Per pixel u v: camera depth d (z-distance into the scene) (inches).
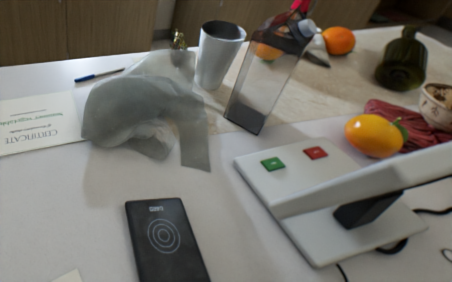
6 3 69.53
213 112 25.13
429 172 9.66
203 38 25.25
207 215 18.09
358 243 16.13
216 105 25.81
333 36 30.81
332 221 17.08
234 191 19.37
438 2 99.49
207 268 15.81
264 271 15.70
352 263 16.02
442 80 28.66
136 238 16.34
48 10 72.44
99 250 16.50
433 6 100.82
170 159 21.35
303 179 19.24
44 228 17.45
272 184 18.98
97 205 18.58
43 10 72.21
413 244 16.80
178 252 15.76
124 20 77.90
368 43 34.09
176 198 18.23
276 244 16.78
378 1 80.29
